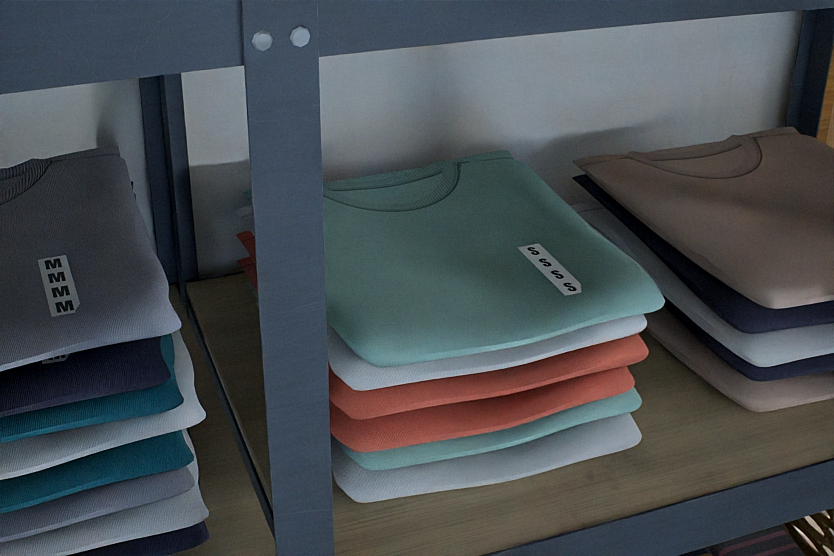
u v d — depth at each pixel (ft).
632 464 2.731
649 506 2.598
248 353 3.127
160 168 3.272
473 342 2.424
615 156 3.539
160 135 3.226
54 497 2.210
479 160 3.294
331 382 2.512
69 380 2.128
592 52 3.689
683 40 3.796
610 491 2.643
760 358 2.781
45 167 2.858
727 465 2.730
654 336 3.192
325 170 3.539
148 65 1.687
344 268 2.678
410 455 2.548
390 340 2.390
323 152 3.508
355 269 2.682
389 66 3.454
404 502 2.601
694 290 2.973
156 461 2.283
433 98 3.559
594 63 3.712
